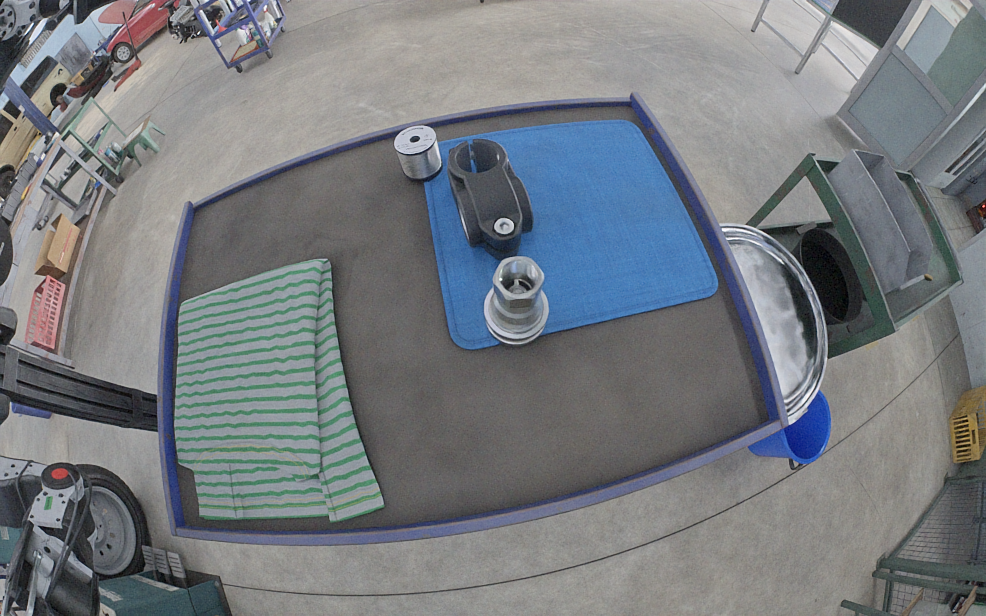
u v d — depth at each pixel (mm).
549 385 314
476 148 328
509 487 289
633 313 328
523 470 293
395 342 330
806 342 563
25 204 747
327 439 300
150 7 2604
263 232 376
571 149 391
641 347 322
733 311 329
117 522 879
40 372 211
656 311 332
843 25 1219
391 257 357
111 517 860
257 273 359
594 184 374
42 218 1758
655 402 306
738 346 318
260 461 294
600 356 321
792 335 569
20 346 779
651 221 358
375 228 368
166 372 315
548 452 297
